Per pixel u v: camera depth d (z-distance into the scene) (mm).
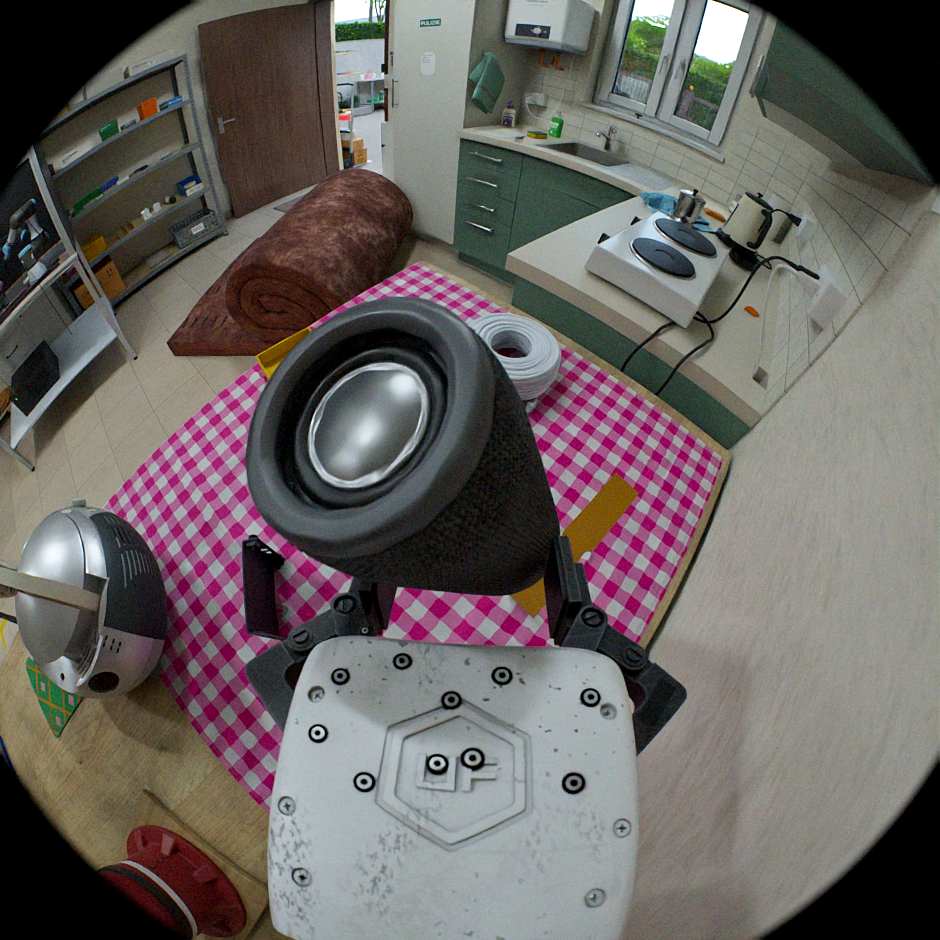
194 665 363
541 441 563
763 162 988
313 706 86
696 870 109
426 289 725
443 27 931
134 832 192
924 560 107
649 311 670
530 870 51
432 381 84
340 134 2954
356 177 1686
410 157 1757
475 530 82
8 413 1403
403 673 97
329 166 2907
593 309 686
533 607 443
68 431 1399
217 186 2247
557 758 76
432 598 445
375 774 71
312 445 90
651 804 203
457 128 1447
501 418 79
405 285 728
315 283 1314
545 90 1362
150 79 902
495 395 77
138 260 2083
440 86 1262
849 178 413
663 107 1145
